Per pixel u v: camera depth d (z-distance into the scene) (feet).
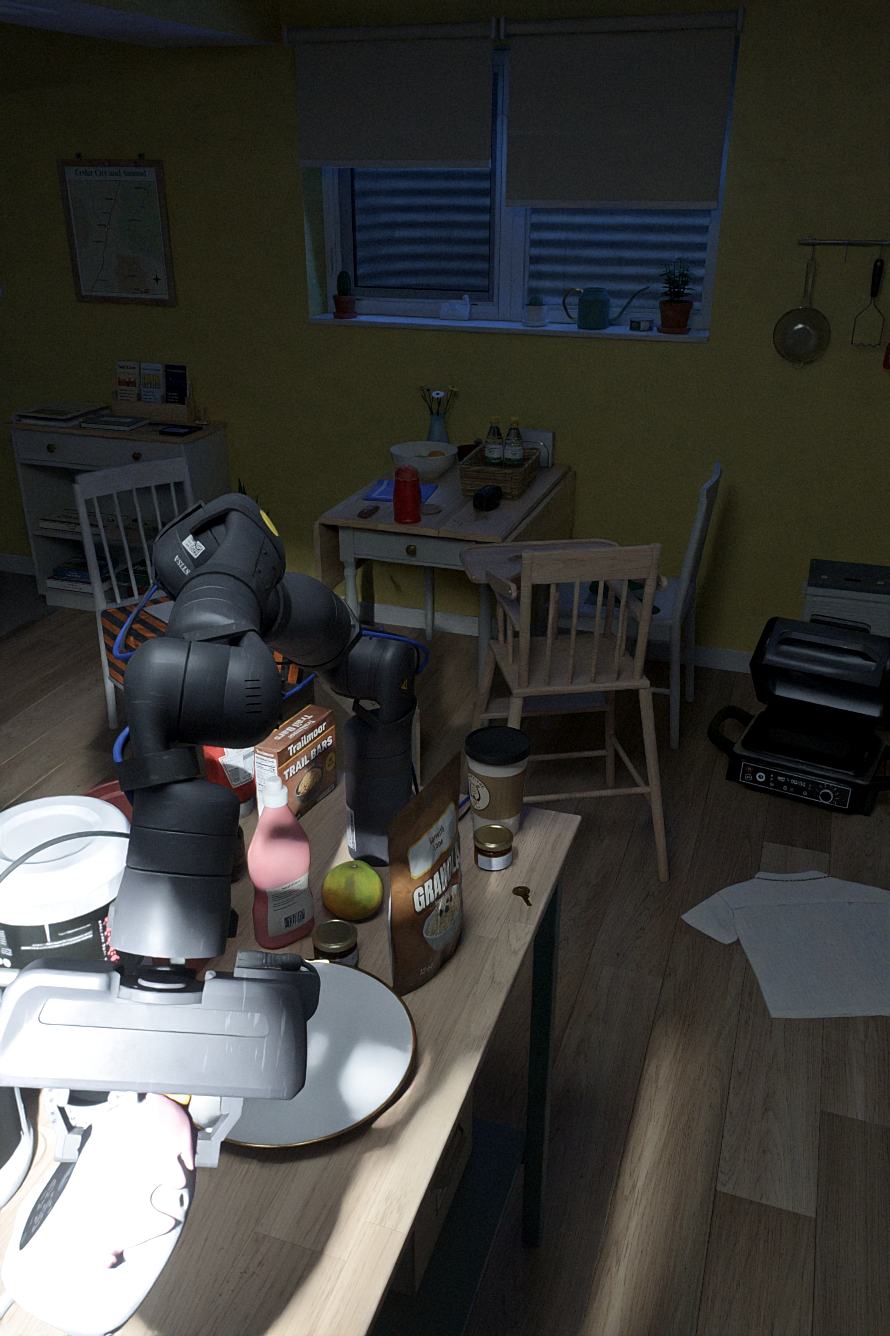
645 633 8.881
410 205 13.186
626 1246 6.395
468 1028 3.992
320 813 5.305
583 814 10.591
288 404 14.164
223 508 3.185
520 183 12.052
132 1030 2.280
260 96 12.708
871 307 11.497
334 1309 3.025
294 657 3.948
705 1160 6.940
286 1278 3.107
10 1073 2.224
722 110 11.144
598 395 12.797
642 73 11.254
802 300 11.554
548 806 10.722
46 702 12.779
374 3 11.909
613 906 9.284
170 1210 2.246
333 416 14.022
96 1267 2.156
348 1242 3.209
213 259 13.704
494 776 4.900
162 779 2.284
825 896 9.370
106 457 14.124
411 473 10.778
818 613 11.965
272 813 4.183
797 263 11.559
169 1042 2.293
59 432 14.151
